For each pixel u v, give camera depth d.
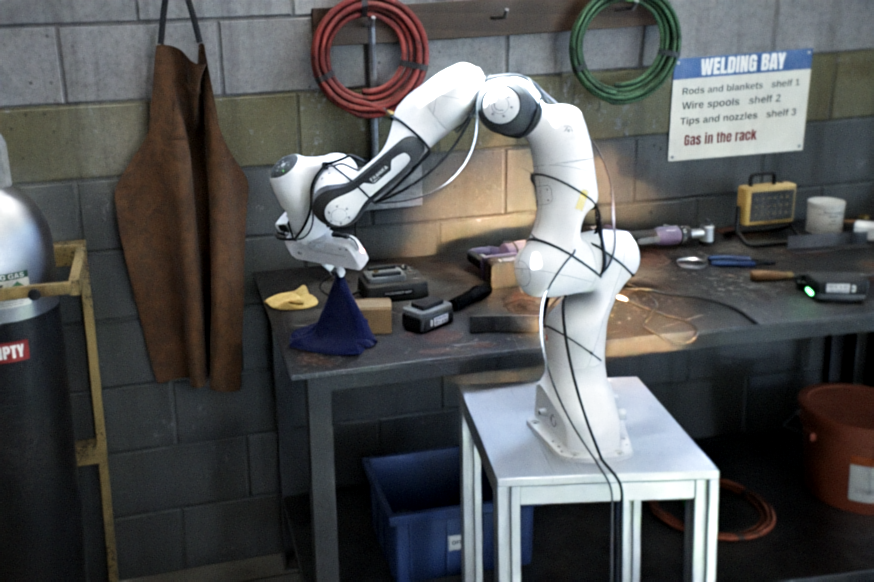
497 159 2.718
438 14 2.560
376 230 2.696
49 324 2.327
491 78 1.806
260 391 2.745
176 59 2.406
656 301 2.299
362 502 2.771
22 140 2.443
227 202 2.495
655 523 2.641
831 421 2.634
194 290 2.515
